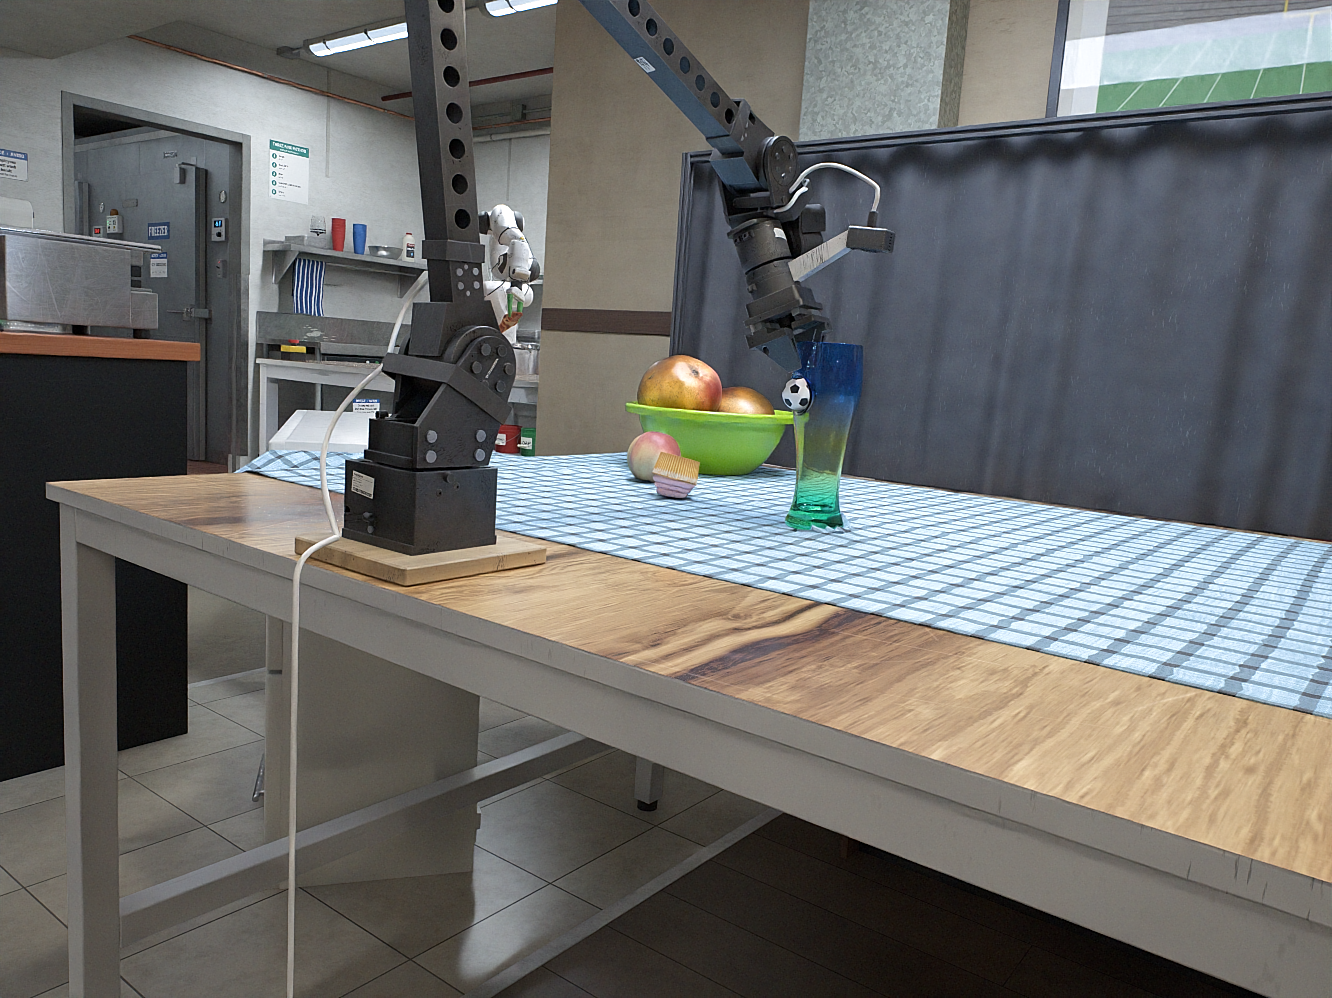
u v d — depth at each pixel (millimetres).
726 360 1926
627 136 2725
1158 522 1393
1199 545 1201
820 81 2239
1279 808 440
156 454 2134
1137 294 1454
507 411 828
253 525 933
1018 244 1555
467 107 787
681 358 1611
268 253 6322
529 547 839
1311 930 388
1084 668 641
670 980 1488
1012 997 1503
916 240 1664
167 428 2145
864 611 750
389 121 6898
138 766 2091
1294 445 1359
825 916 1692
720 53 2523
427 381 822
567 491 1302
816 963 1556
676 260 1930
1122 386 1478
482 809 2001
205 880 1275
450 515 798
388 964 1481
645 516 1136
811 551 986
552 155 2899
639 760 2038
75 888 1155
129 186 7297
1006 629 724
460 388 789
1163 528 1330
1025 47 2068
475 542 824
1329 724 561
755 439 1576
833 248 1071
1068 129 1470
